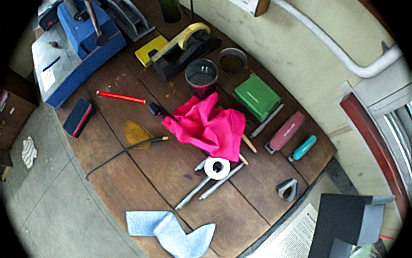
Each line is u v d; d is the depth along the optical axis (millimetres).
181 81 515
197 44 461
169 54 495
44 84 426
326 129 479
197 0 506
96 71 526
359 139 374
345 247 350
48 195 1194
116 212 444
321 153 478
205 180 456
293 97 509
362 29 194
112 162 470
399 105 207
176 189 459
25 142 1230
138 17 497
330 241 371
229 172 460
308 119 497
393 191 289
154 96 510
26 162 1201
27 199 1171
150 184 461
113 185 459
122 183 460
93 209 1191
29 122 1324
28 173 1223
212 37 467
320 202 482
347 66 265
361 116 299
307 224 475
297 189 431
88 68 480
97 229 1160
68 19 407
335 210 395
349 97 306
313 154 477
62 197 1197
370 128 294
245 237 436
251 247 466
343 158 481
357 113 303
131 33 537
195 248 424
